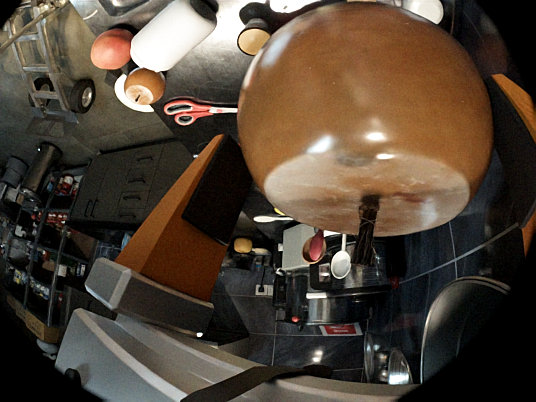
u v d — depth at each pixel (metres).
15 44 0.831
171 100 0.510
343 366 1.160
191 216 0.063
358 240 0.054
